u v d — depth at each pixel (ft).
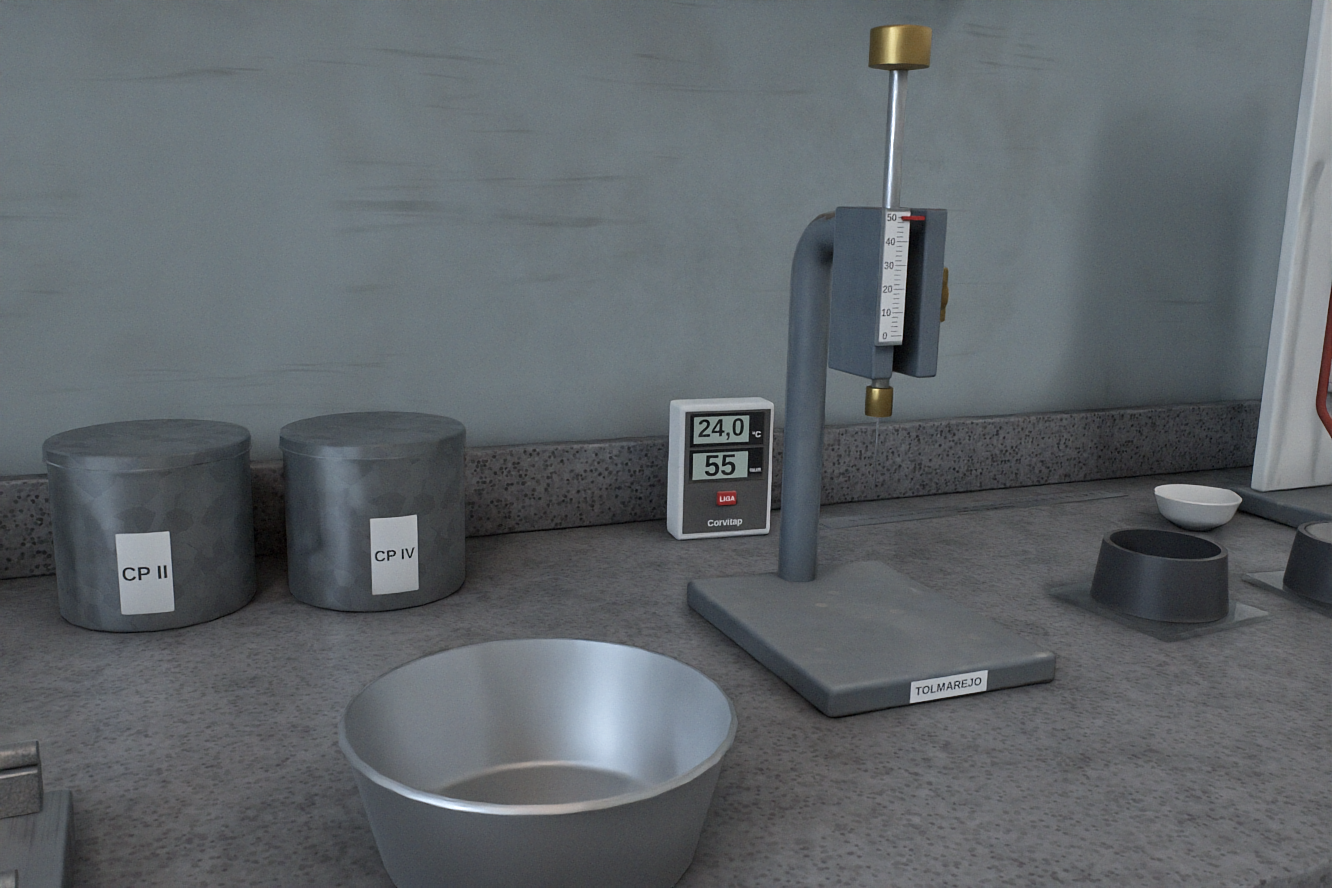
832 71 3.269
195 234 2.734
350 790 1.758
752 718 2.030
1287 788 1.823
